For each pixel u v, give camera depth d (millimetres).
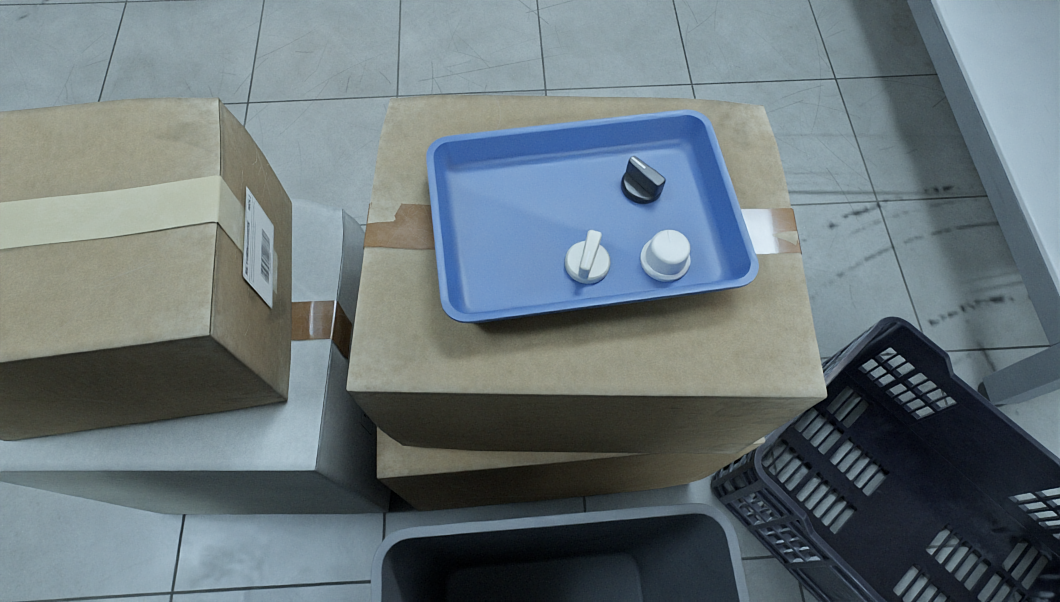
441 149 581
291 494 809
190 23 1484
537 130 584
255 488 768
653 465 810
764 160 617
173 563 1000
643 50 1452
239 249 581
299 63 1433
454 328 544
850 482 1039
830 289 1202
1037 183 1017
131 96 1392
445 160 592
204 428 669
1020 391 1025
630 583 984
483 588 981
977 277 1213
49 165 566
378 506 942
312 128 1357
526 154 604
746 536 1019
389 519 1028
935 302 1191
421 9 1504
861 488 1035
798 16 1498
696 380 524
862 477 1057
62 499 1039
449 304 512
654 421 592
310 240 764
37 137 577
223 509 961
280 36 1467
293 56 1442
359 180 1301
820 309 1184
